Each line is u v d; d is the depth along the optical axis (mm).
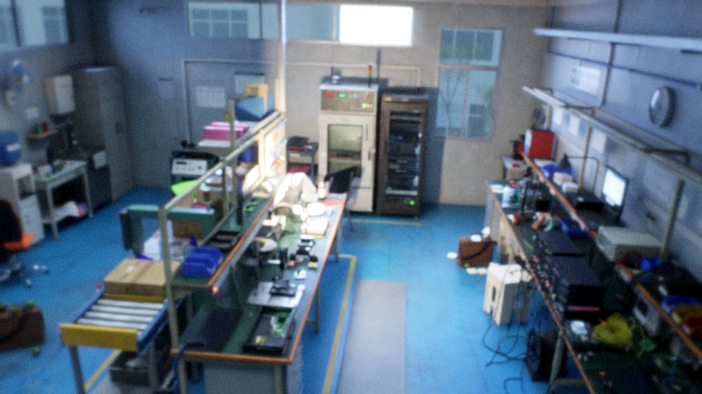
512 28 7123
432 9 7116
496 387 4001
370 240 6600
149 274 3481
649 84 4070
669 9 3799
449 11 7109
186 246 4183
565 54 6240
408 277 5684
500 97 7441
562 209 5803
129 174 8004
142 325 3155
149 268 3557
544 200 5449
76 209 6670
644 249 3577
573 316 3545
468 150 7727
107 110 7277
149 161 8137
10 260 5211
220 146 4024
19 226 4948
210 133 4198
